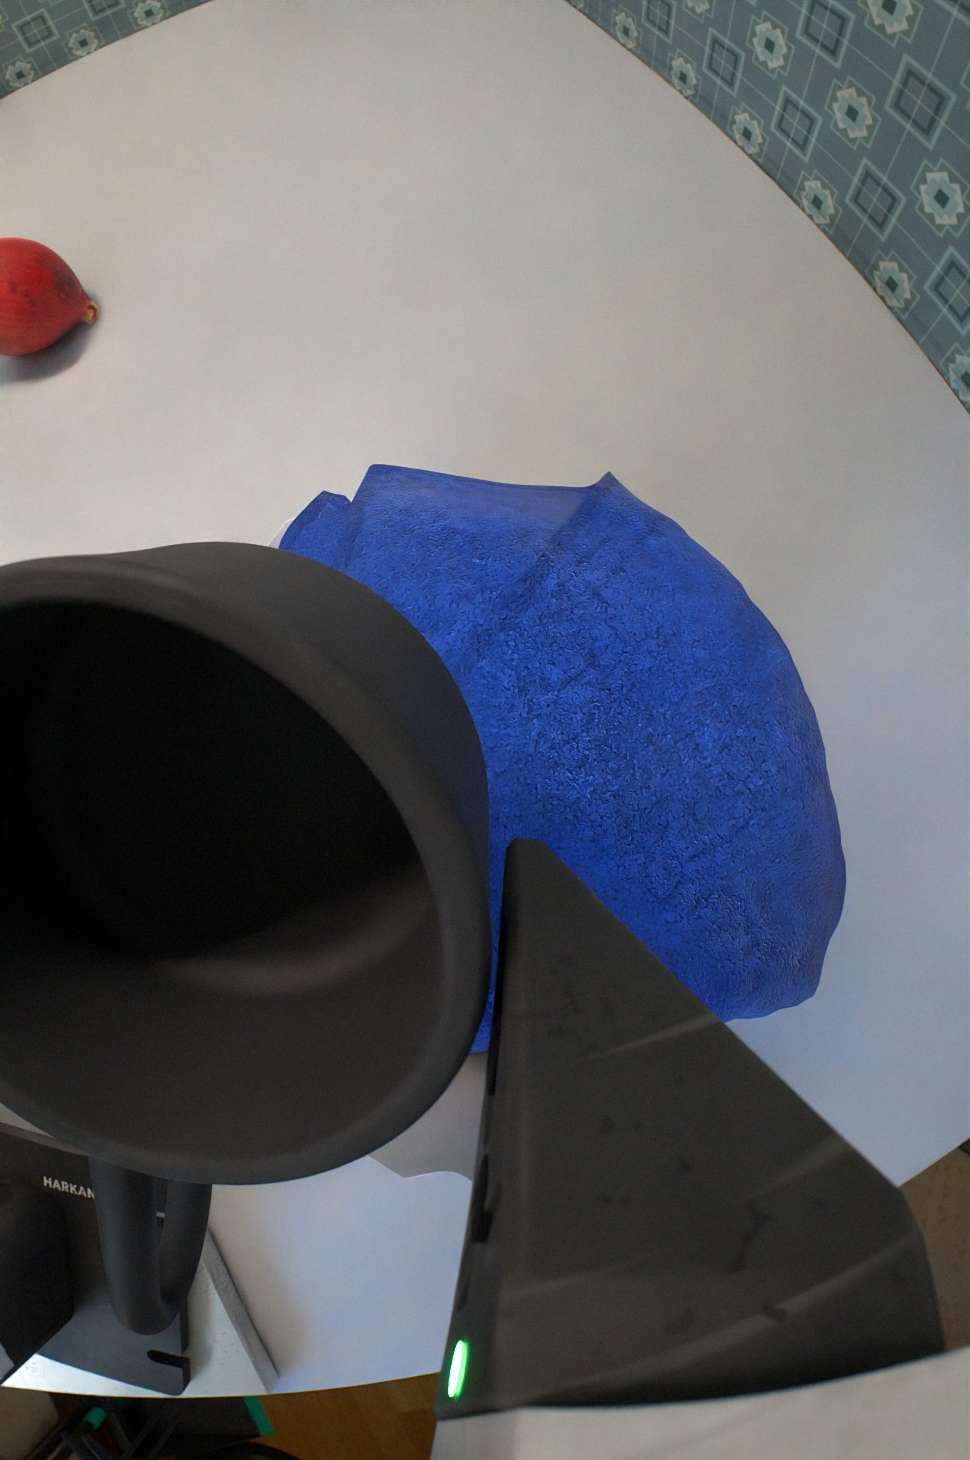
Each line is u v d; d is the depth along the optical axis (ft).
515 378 1.136
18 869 0.308
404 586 0.578
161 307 1.366
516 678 0.520
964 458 0.899
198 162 1.541
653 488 1.010
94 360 1.347
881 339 1.016
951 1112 0.518
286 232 1.380
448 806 0.180
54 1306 0.546
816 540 0.917
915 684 0.795
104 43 1.904
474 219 1.296
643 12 1.310
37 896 0.308
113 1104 0.219
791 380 1.027
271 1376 0.529
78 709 0.343
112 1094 0.225
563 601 0.542
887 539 0.888
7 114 1.869
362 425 1.159
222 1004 0.297
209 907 0.325
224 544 0.307
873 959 0.660
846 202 1.031
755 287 1.111
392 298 1.255
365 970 0.294
